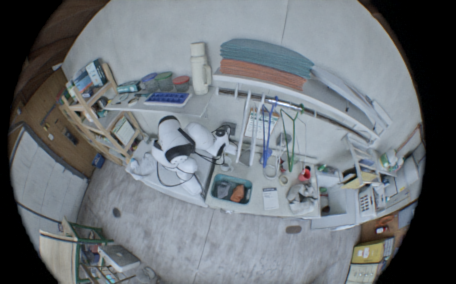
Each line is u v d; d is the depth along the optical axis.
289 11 0.236
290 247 1.146
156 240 1.263
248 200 0.792
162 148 0.431
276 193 0.887
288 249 1.132
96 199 1.465
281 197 0.865
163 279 0.863
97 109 0.956
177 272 0.981
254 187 0.933
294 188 0.853
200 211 1.586
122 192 1.657
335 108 0.302
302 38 0.323
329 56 0.316
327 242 1.000
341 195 0.850
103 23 0.279
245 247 1.249
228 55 0.318
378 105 0.255
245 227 1.432
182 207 1.612
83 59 0.509
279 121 0.803
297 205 0.749
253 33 0.397
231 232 1.398
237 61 0.326
